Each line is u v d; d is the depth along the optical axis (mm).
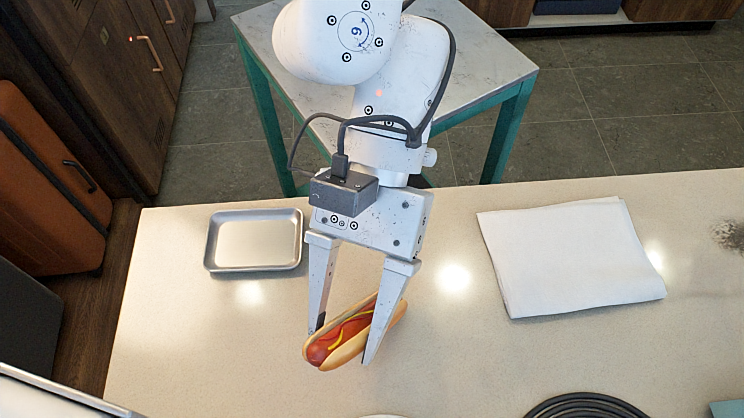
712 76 2065
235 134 1919
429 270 605
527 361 542
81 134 1389
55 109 1299
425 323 568
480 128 1916
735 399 513
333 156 379
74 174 1312
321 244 469
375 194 398
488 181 1153
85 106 1299
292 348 554
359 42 329
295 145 473
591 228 626
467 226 638
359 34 327
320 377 536
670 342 549
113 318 1408
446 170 1806
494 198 661
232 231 636
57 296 1362
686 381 525
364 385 531
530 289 572
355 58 333
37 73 1137
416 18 397
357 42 329
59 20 1145
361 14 324
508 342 554
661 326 560
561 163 1816
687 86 2032
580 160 1823
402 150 415
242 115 1974
